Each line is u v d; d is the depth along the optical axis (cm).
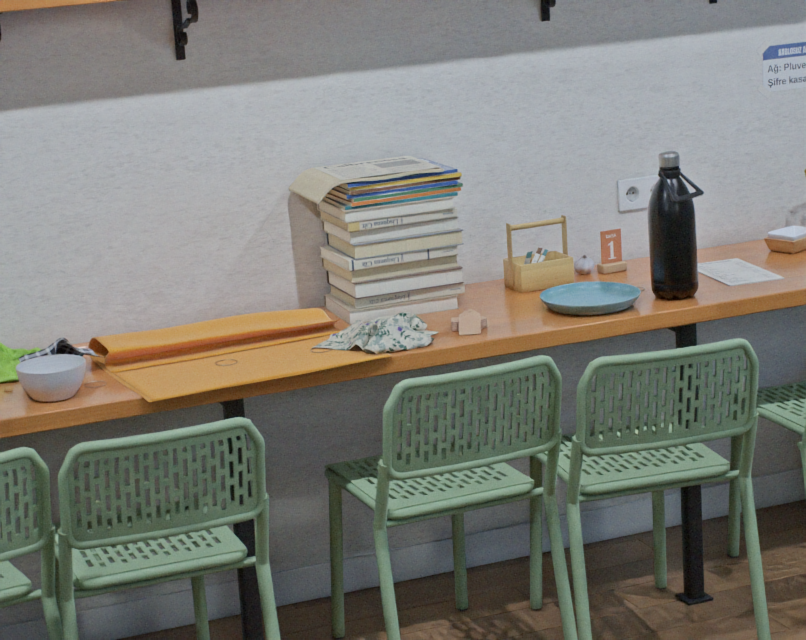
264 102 490.2
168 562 423.1
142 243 486.1
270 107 491.0
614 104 524.5
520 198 520.0
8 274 475.8
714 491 557.4
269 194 495.3
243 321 475.7
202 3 479.9
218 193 490.5
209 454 409.0
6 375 456.1
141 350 458.6
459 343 461.7
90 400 435.1
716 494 557.8
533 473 492.7
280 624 505.3
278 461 509.9
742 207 544.4
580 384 437.8
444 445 437.6
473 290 511.4
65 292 481.6
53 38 468.8
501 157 515.8
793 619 487.9
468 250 517.6
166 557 426.1
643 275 515.5
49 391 433.0
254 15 485.1
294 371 446.0
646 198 532.4
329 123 497.3
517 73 512.9
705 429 449.4
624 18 520.7
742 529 549.4
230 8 482.6
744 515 462.6
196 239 490.8
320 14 491.0
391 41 499.0
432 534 529.8
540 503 495.3
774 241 530.3
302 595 518.3
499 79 511.4
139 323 489.7
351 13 493.8
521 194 519.9
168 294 490.9
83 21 470.6
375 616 506.4
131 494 406.0
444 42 504.1
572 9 514.9
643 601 504.8
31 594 418.7
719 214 542.2
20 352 466.5
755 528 462.5
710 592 507.7
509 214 519.8
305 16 489.7
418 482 465.4
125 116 478.5
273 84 490.2
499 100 512.5
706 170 538.2
